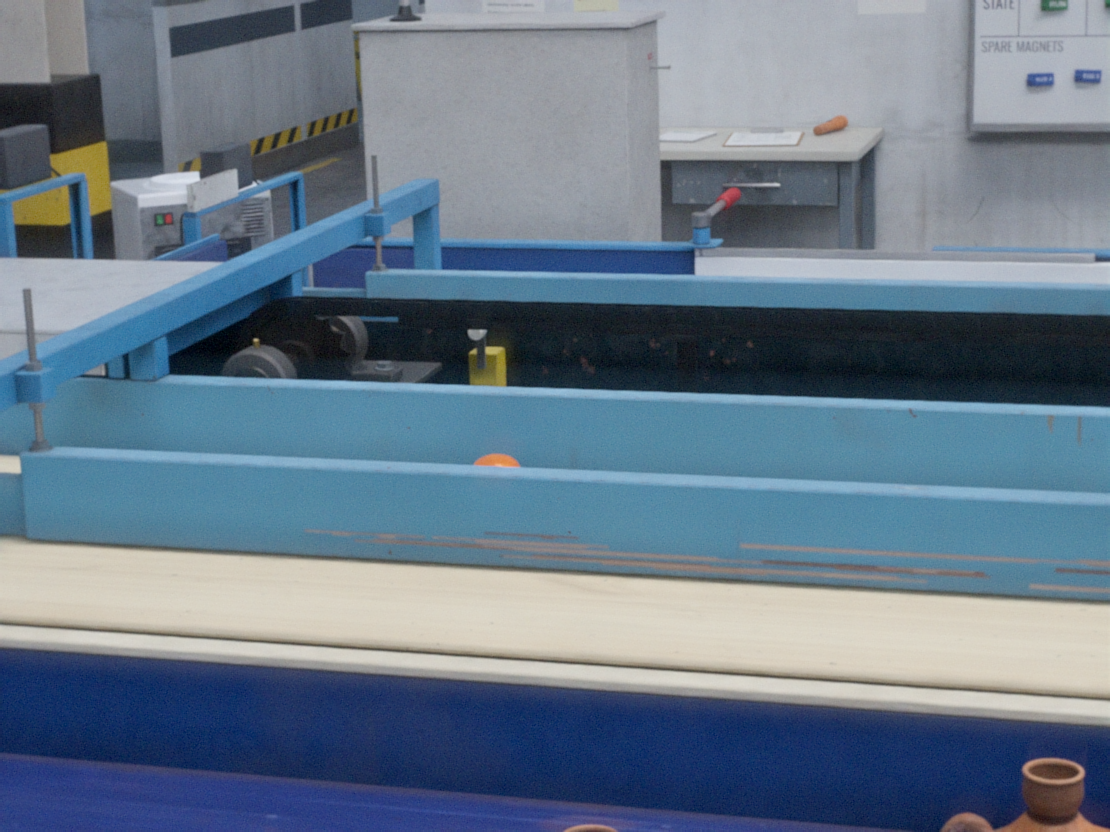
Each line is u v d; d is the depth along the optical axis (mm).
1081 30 6783
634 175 4258
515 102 4247
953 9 6894
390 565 2271
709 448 2506
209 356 3124
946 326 2572
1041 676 1913
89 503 2349
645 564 2196
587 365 2977
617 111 4198
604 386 2977
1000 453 2419
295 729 2048
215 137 12509
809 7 7010
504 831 1926
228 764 2076
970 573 2110
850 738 1905
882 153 7058
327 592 2193
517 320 2715
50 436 2730
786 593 2147
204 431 2672
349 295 3366
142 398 2683
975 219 7029
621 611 2111
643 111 4310
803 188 6583
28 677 2113
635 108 4246
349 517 2272
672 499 2173
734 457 2501
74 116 6419
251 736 2062
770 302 3182
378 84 4312
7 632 2115
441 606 2141
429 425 2591
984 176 6989
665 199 7283
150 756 2097
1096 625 2033
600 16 4306
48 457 2350
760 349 2908
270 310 2796
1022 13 6818
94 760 2115
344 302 2768
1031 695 2047
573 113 4222
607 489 2189
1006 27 6840
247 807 1992
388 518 2260
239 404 2650
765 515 2152
